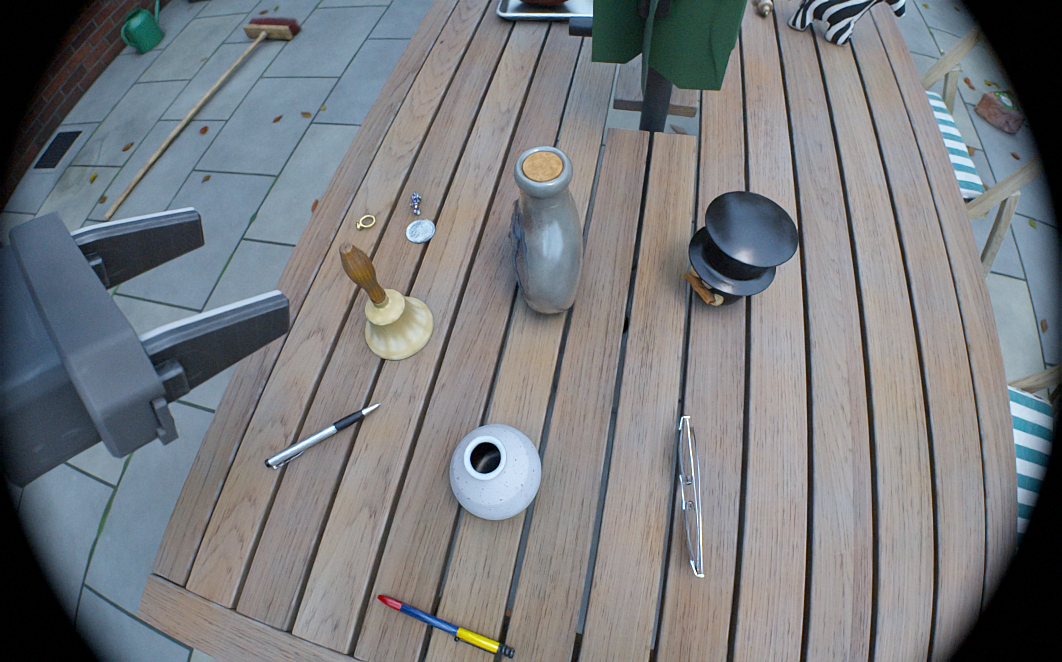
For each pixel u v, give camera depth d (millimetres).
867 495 424
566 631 399
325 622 415
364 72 2013
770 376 488
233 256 1593
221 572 441
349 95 1944
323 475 480
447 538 444
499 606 412
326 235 628
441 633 405
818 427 459
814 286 532
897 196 582
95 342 137
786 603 390
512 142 704
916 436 443
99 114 2160
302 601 425
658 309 535
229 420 516
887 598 380
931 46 1856
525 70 753
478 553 435
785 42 746
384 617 415
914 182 591
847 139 633
